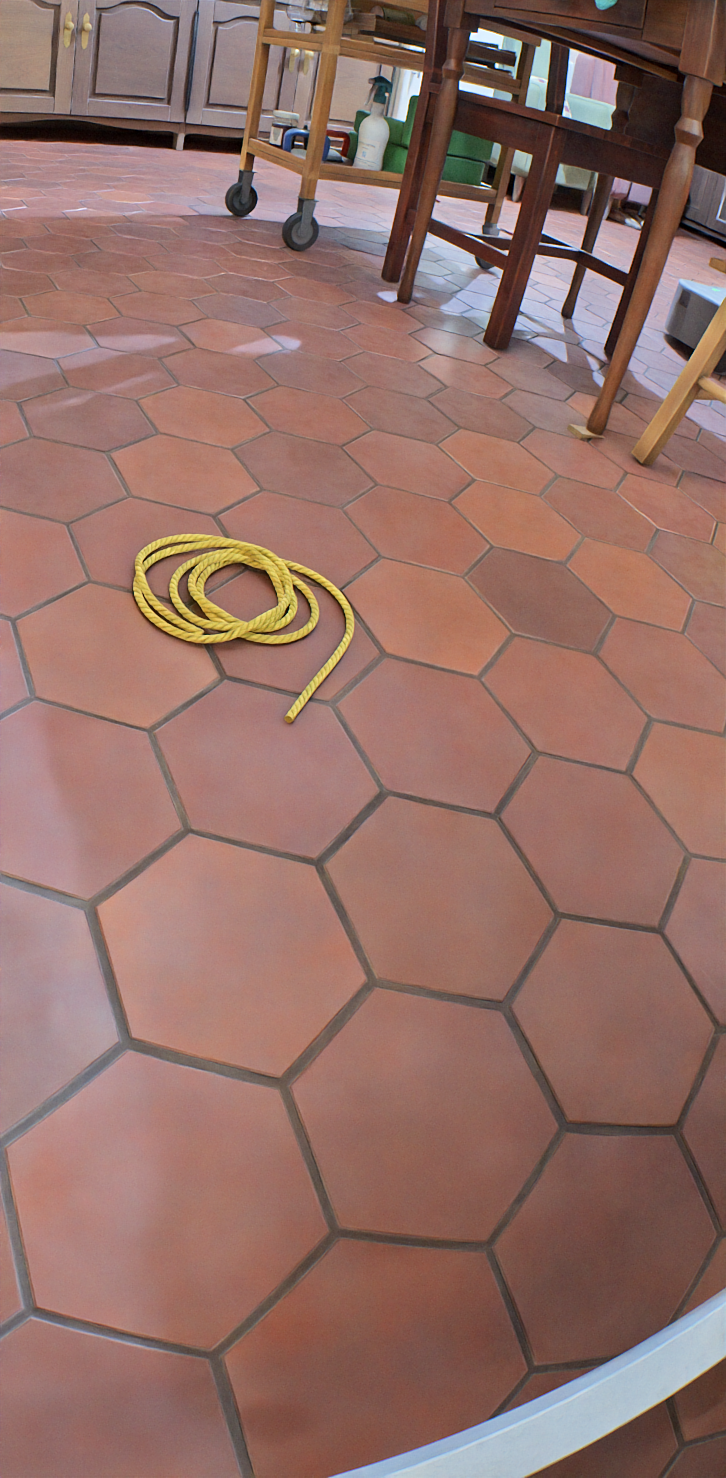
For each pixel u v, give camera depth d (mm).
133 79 2998
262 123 3164
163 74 3000
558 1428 107
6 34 2831
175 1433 208
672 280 2364
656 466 1039
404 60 1615
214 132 3184
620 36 898
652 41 839
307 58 3017
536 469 997
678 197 874
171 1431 210
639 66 1199
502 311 1358
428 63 1440
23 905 474
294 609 717
